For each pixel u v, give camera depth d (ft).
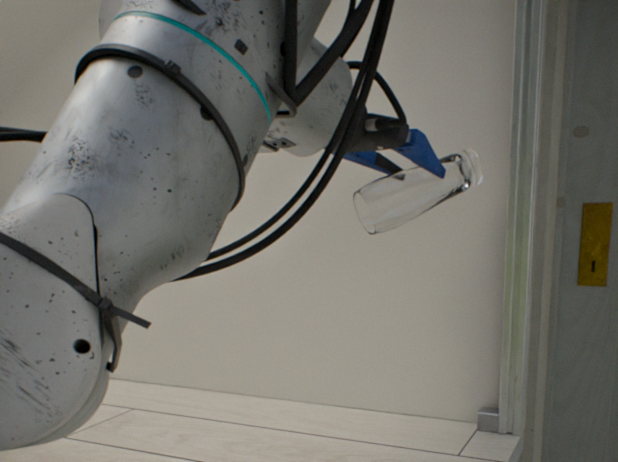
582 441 3.698
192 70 1.064
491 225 2.559
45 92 3.294
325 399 3.100
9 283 0.897
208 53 1.078
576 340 3.559
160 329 3.406
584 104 3.232
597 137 3.249
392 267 2.778
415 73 2.521
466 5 2.381
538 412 3.409
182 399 3.232
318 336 3.022
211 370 3.339
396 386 2.925
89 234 0.973
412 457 2.443
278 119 1.699
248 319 3.158
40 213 0.940
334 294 2.928
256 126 1.188
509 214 2.424
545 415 3.644
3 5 3.254
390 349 2.887
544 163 2.944
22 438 0.904
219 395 3.292
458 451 2.496
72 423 1.095
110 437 2.706
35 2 3.169
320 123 1.760
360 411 3.001
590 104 3.222
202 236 1.129
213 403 3.158
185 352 3.378
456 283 2.681
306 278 2.965
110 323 0.997
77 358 0.928
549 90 2.855
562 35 2.956
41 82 3.287
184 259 1.121
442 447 2.539
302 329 3.047
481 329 2.690
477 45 2.403
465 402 2.808
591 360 3.556
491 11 2.353
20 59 3.302
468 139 2.507
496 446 2.541
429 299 2.748
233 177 1.167
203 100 1.063
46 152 1.022
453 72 2.463
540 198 2.992
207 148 1.088
